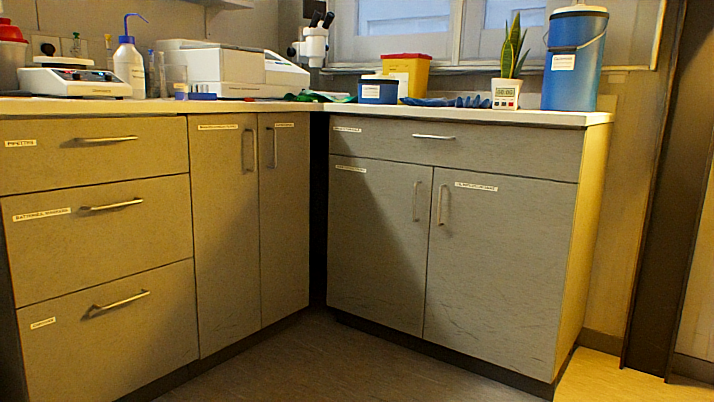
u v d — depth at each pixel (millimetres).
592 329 1812
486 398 1502
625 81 1619
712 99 1435
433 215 1548
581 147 1256
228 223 1489
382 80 1685
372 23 2058
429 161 1524
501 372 1577
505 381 1574
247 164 1516
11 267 1017
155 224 1282
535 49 1679
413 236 1607
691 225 1520
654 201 1568
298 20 2397
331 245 1829
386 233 1669
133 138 1156
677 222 1541
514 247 1408
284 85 1778
